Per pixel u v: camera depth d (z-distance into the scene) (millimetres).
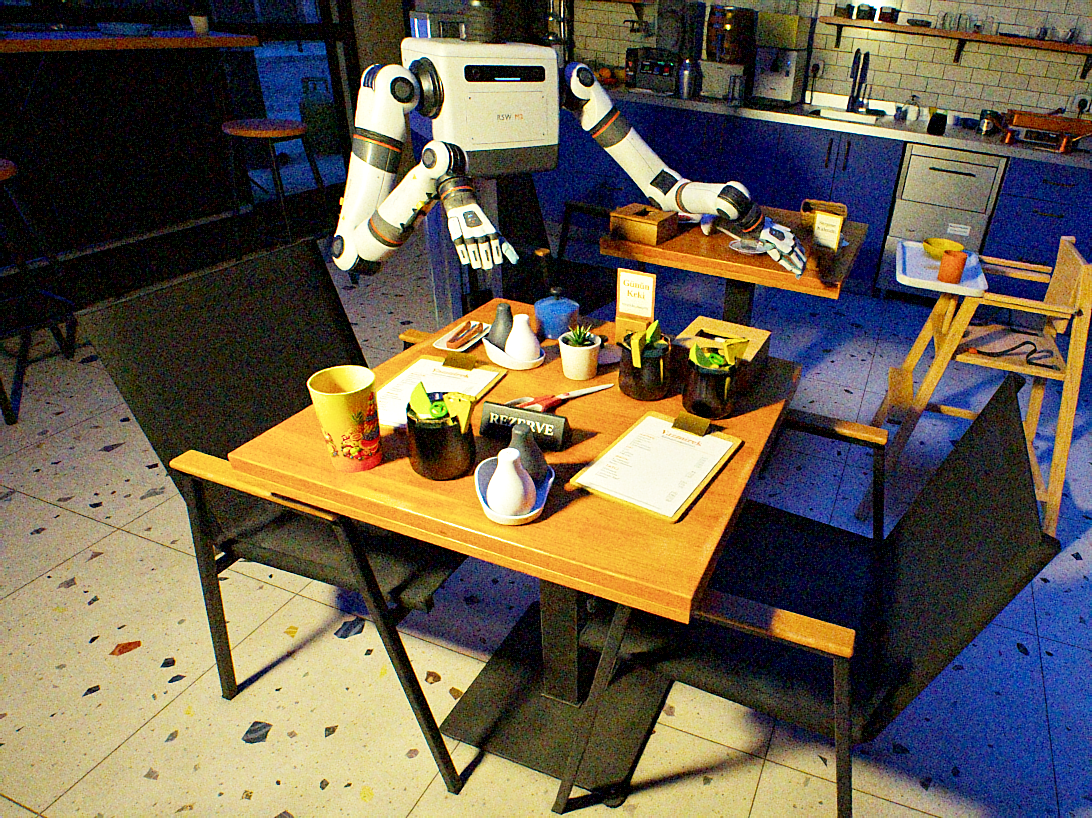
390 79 1318
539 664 1564
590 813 1304
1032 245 3499
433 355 1243
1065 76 3613
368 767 1339
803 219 2168
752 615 901
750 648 1131
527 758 1367
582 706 1481
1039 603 1907
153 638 1543
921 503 1292
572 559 828
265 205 3691
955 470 1201
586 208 2568
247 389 1301
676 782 1374
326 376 913
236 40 2993
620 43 4230
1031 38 3450
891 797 1384
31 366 2490
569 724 1441
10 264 2673
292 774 1311
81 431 2181
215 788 1273
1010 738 1526
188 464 1059
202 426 1217
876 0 3715
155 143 3088
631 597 823
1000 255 3570
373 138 1346
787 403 1248
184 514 1900
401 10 4134
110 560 1729
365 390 883
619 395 1178
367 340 2909
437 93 1387
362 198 1366
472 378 1168
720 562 1293
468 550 875
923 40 3737
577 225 4232
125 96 2923
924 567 1126
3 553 1713
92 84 2794
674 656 1088
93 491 1944
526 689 1504
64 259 2688
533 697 1489
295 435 993
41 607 1583
